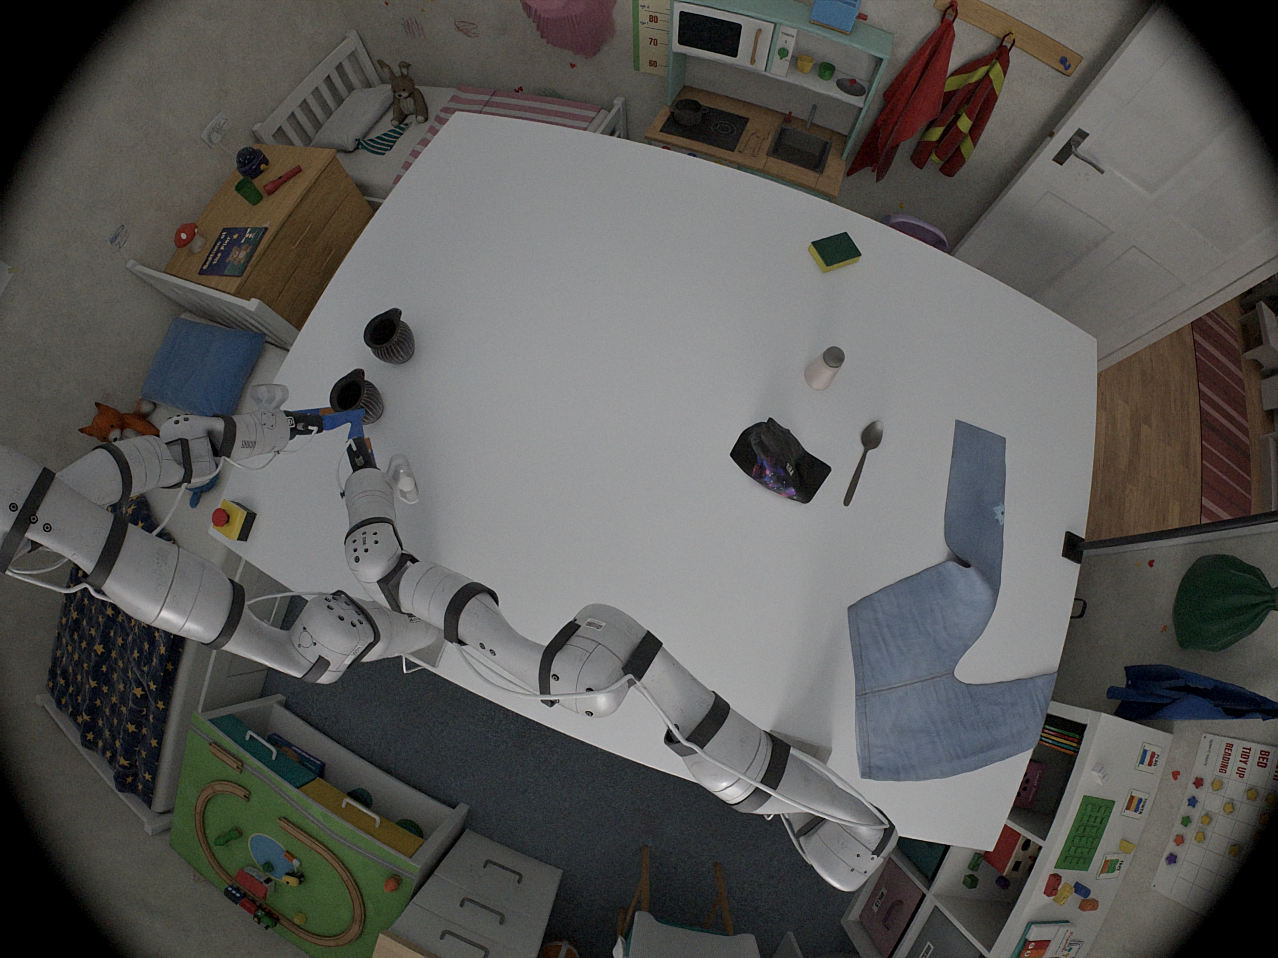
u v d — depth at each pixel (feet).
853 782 2.572
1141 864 2.459
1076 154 3.115
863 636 2.748
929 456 2.982
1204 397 6.215
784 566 2.847
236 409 4.543
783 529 2.891
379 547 1.779
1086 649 4.428
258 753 3.924
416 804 4.858
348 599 1.994
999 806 2.492
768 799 1.495
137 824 3.387
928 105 3.828
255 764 3.710
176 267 4.407
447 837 4.399
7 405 2.899
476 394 3.068
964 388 3.083
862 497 2.928
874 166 4.992
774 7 3.535
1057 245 4.368
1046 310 3.240
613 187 3.414
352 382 2.799
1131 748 2.817
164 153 3.696
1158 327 4.532
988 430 3.021
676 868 4.949
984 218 4.622
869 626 2.760
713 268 3.254
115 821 3.181
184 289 3.959
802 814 1.897
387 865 3.553
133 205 3.640
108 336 4.010
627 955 3.564
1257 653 2.263
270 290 4.815
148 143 3.426
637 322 3.165
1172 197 2.936
